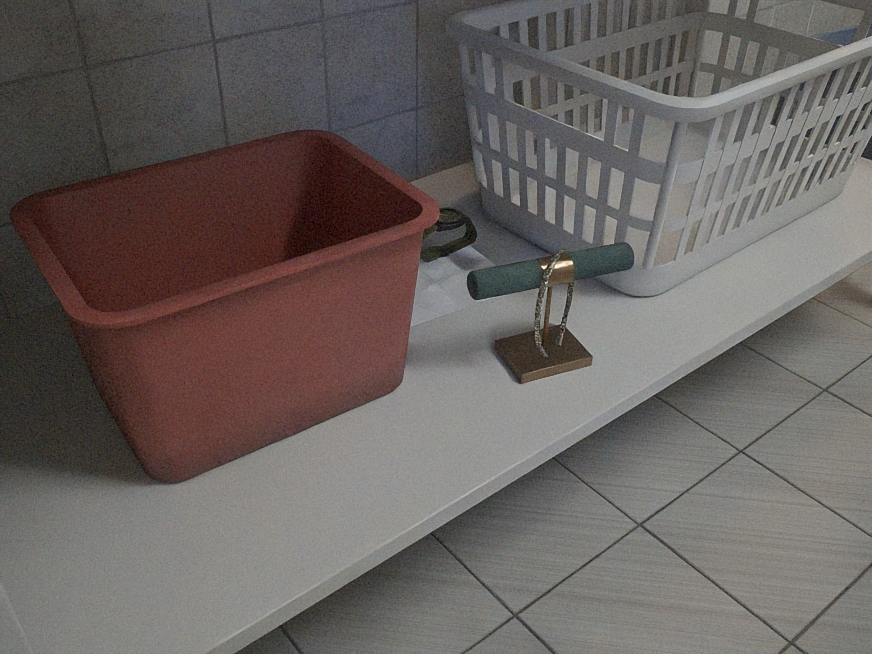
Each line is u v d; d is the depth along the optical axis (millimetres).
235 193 866
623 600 927
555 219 1039
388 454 789
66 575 674
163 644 625
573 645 881
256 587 667
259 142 865
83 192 778
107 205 796
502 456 789
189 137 1044
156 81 985
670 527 1011
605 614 912
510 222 1114
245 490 750
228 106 1058
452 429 817
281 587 667
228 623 640
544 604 921
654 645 883
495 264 1063
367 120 1206
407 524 721
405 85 1219
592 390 868
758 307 994
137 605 652
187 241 858
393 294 773
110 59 940
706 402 1197
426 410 839
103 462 775
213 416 728
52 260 675
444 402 849
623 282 998
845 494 1059
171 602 655
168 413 696
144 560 686
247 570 680
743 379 1240
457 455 789
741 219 1040
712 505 1041
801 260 1082
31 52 886
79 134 957
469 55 1269
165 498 741
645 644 884
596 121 1441
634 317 974
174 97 1008
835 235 1136
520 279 821
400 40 1177
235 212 875
